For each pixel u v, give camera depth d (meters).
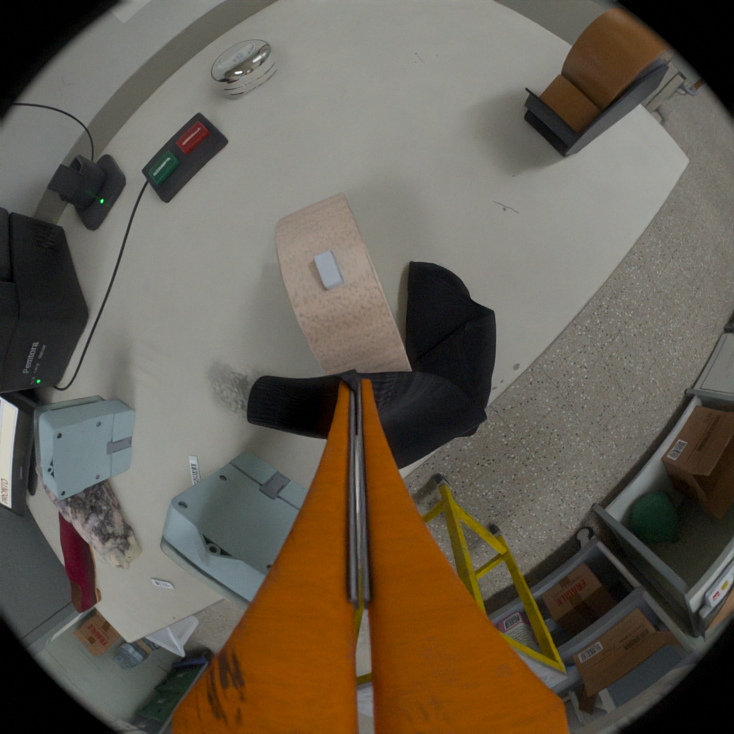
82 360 0.266
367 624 1.218
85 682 0.638
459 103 0.202
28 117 0.112
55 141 0.175
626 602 0.565
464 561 0.591
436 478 1.080
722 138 0.707
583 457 1.054
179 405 0.249
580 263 0.202
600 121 0.131
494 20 0.182
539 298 0.209
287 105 0.220
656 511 0.795
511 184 0.204
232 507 0.168
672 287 0.942
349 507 0.064
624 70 0.084
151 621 0.293
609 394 1.025
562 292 0.206
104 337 0.259
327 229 0.118
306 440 0.236
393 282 0.221
